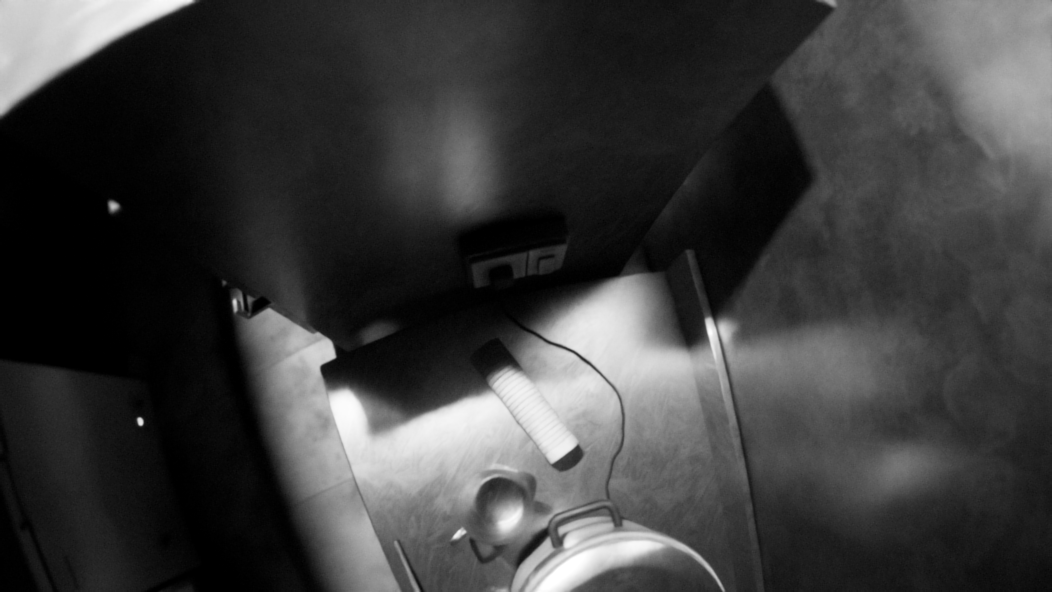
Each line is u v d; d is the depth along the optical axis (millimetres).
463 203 306
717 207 454
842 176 253
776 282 445
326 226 235
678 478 810
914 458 376
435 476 667
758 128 289
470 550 732
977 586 344
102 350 582
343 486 1285
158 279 613
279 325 972
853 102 171
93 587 520
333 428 1201
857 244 299
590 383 694
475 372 626
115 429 606
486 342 560
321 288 341
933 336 282
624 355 693
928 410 331
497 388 607
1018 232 141
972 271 203
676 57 140
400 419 612
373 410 590
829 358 432
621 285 640
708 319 618
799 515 639
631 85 174
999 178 122
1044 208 108
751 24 98
